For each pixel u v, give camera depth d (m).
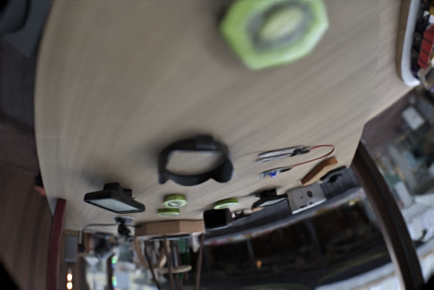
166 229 0.395
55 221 0.160
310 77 0.095
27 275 0.654
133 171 0.151
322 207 2.391
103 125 0.094
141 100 0.086
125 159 0.131
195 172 0.177
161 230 0.391
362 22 0.061
